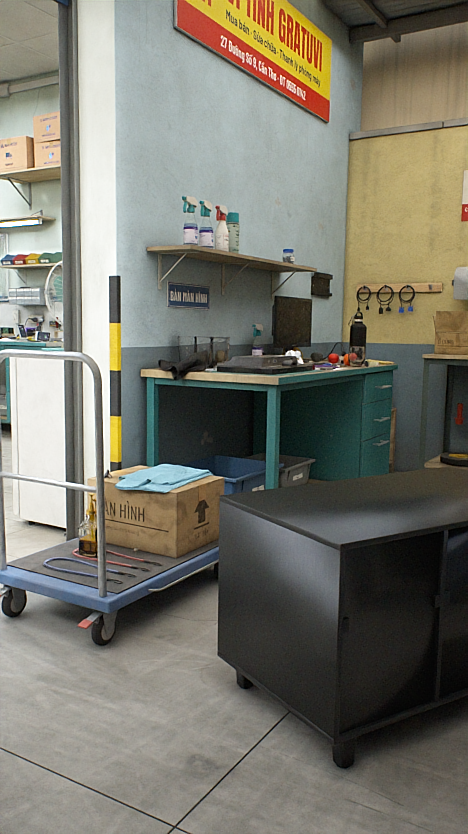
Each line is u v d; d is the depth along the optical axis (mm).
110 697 1927
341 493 1975
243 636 1864
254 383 2906
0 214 6835
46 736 1741
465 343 4261
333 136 4770
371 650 1609
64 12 3028
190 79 3354
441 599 1699
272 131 4059
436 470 2321
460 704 1921
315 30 4373
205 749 1697
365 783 1581
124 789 1547
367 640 1598
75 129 3024
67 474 3263
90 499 2724
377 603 1601
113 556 2554
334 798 1529
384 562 1598
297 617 1655
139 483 2625
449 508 1828
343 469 3834
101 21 2921
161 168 3220
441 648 1720
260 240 4042
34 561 2487
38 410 3421
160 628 2370
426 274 4823
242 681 1975
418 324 4885
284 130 4180
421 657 1701
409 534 1615
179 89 3287
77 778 1582
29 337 6307
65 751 1681
